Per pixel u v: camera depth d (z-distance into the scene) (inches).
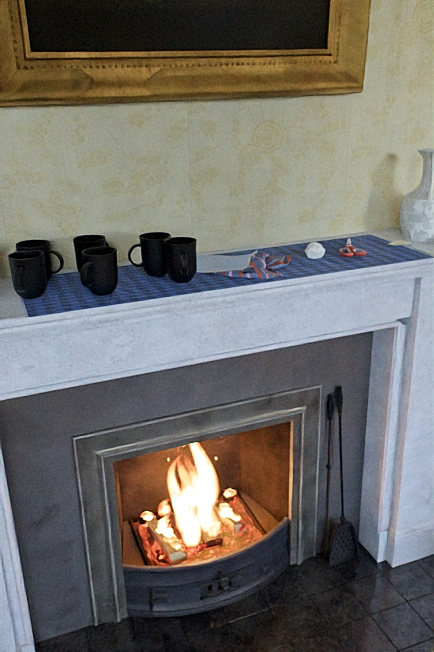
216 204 73.39
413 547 93.47
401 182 81.76
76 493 77.08
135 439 76.96
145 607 85.61
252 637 82.29
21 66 59.44
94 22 60.62
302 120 73.76
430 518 93.38
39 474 74.33
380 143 78.64
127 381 74.40
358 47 69.73
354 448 91.74
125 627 84.32
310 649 80.41
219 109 69.70
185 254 60.76
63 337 64.02
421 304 78.62
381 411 86.75
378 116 77.25
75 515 78.11
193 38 64.51
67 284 63.98
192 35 64.36
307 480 89.89
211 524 91.75
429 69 77.61
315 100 73.50
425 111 79.44
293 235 78.58
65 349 64.54
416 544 93.49
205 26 64.49
